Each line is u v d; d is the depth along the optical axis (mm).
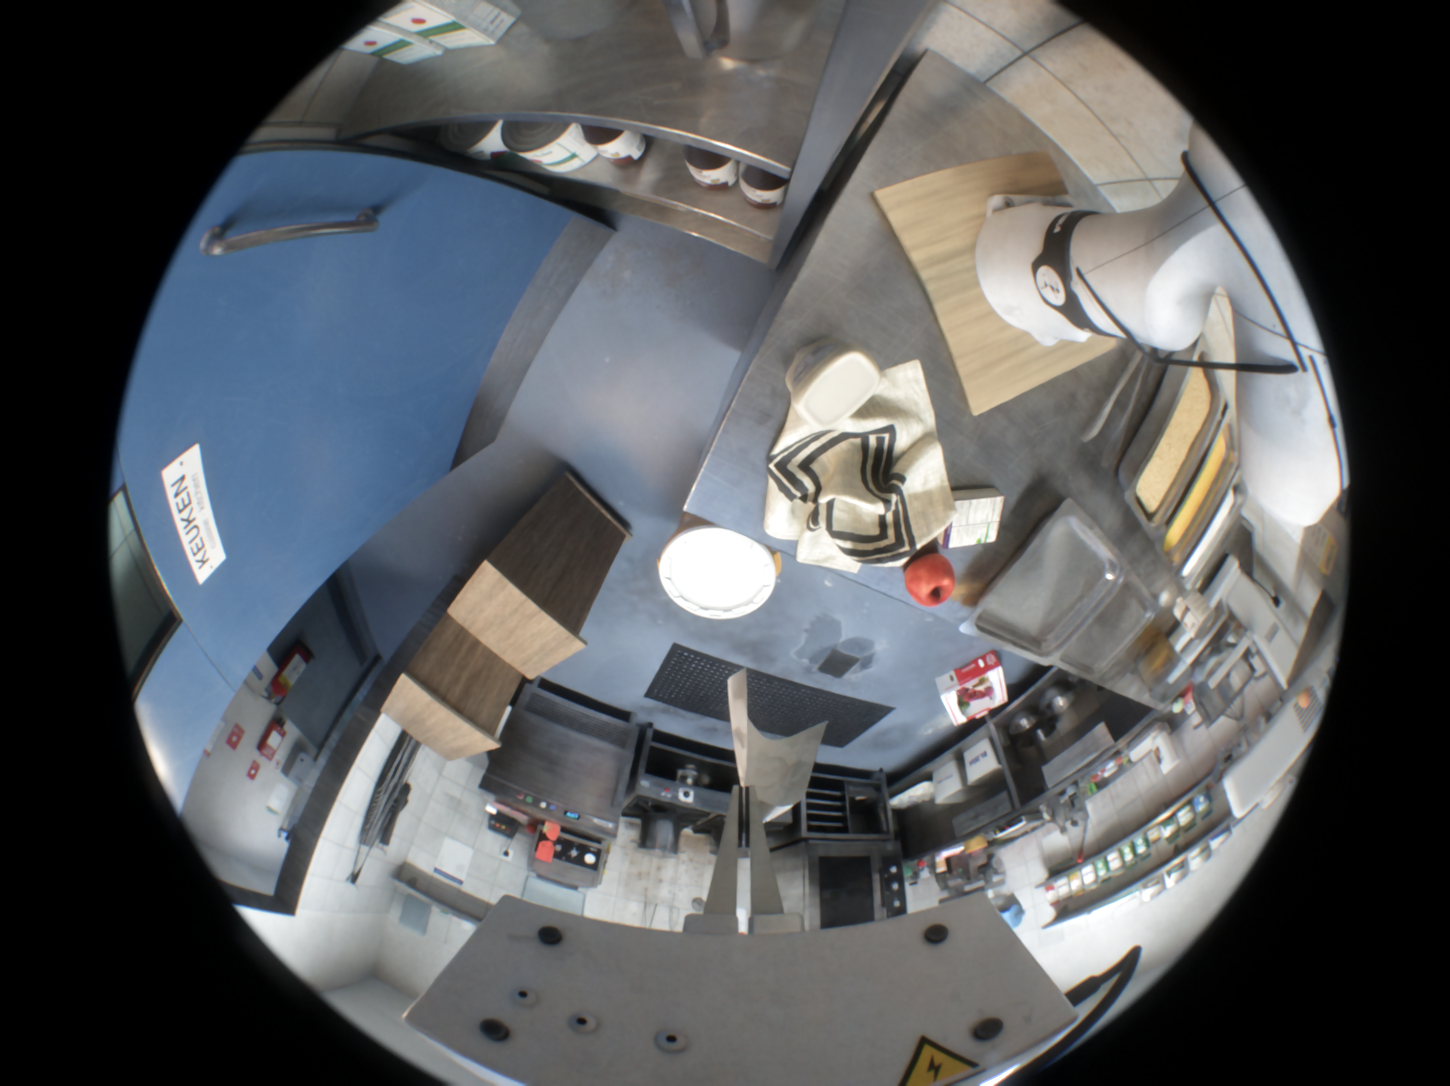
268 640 391
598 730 2106
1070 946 645
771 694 2141
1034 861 1446
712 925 72
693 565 1229
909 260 311
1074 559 489
